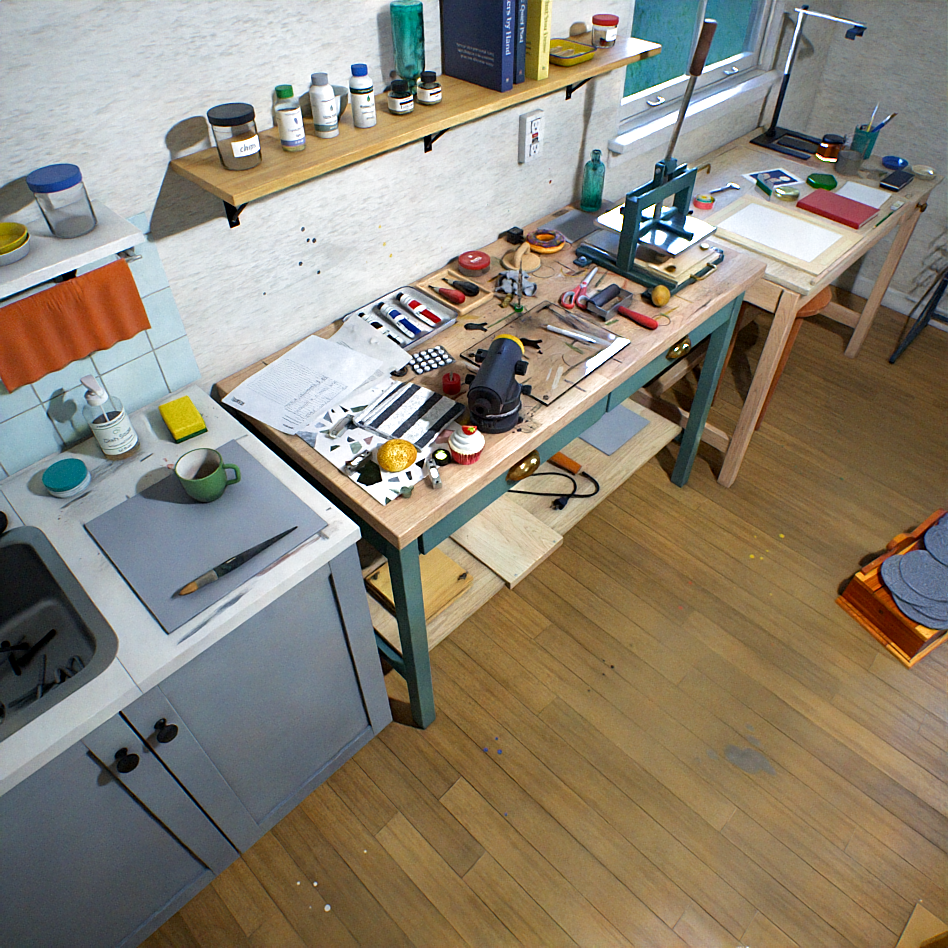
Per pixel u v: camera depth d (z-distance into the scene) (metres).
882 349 3.026
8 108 0.985
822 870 1.595
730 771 1.761
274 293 1.500
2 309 1.075
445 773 1.760
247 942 1.495
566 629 2.053
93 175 1.117
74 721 0.944
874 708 1.875
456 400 1.451
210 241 1.329
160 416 1.386
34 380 1.155
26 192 1.059
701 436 2.421
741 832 1.657
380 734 1.830
